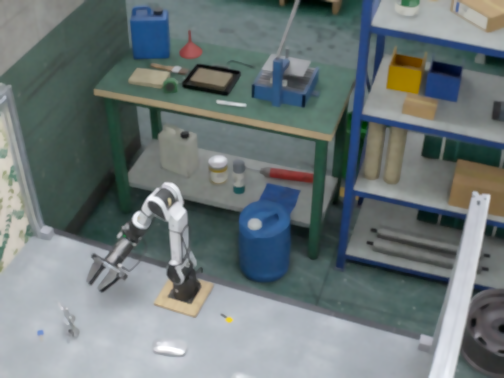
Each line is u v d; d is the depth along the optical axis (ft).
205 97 11.329
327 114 10.953
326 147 10.960
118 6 12.673
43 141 11.260
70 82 11.674
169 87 11.358
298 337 7.576
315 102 11.201
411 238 12.022
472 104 10.413
